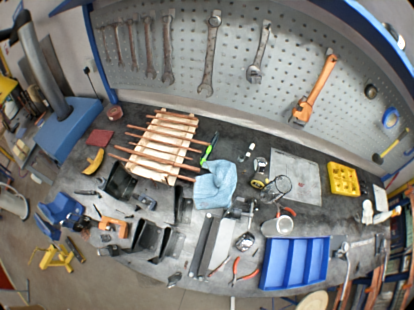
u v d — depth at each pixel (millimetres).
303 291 295
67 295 482
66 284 566
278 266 369
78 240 906
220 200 495
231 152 627
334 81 344
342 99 379
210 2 274
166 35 360
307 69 362
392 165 434
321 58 307
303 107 433
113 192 419
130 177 513
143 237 344
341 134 505
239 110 675
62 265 640
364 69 237
